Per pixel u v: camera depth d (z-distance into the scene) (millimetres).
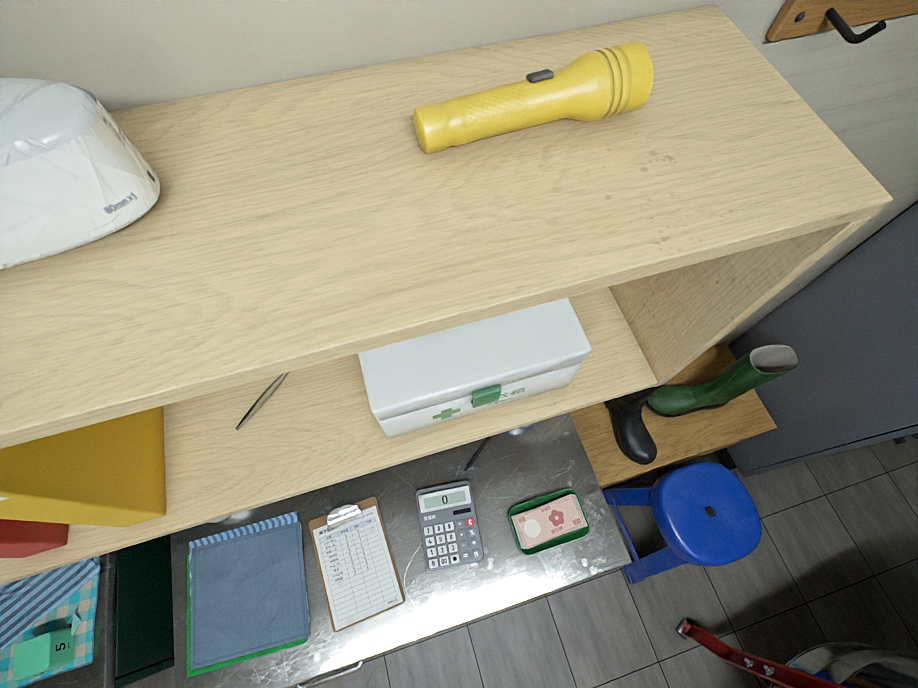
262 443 590
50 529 517
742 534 1304
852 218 318
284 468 577
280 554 1004
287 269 278
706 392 1368
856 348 1173
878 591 1664
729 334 1512
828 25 453
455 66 363
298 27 326
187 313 264
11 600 866
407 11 338
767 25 447
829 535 1743
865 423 1203
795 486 1819
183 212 296
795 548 1721
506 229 294
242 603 963
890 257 1039
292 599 968
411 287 274
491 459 1107
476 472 1093
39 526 504
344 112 338
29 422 236
